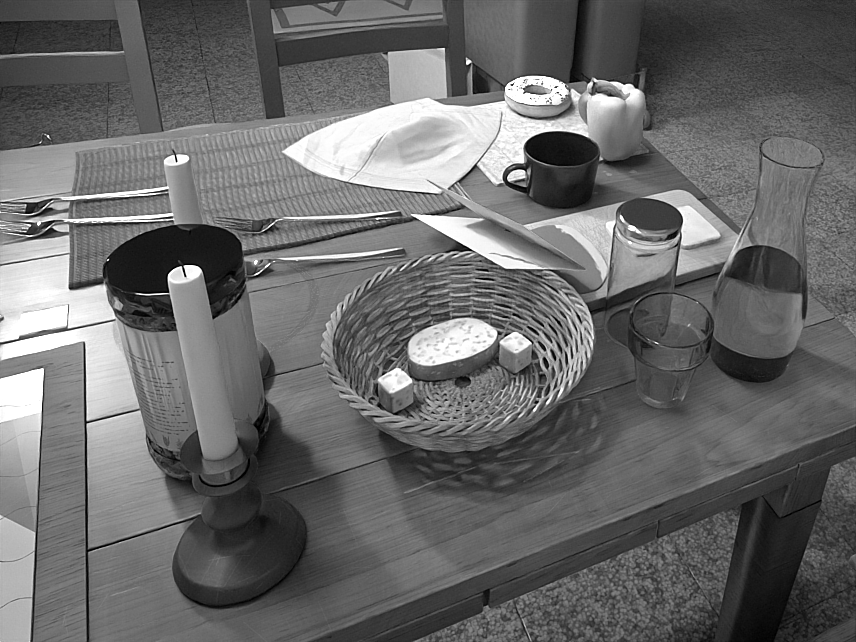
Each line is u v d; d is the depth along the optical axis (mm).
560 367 808
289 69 3090
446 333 797
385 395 722
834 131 3092
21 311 802
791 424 773
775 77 3500
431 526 642
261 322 822
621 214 795
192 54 3121
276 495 653
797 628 1382
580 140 1103
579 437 734
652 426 754
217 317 591
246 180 1039
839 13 4371
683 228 1006
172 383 596
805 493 893
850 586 1460
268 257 912
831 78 3553
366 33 1642
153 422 620
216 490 553
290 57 1573
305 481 667
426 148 1138
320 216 973
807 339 882
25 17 1366
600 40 2706
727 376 821
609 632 1344
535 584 652
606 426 749
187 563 580
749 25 4056
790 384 820
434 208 1024
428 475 683
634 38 2793
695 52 3662
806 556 1503
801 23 4163
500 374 788
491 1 2581
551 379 779
